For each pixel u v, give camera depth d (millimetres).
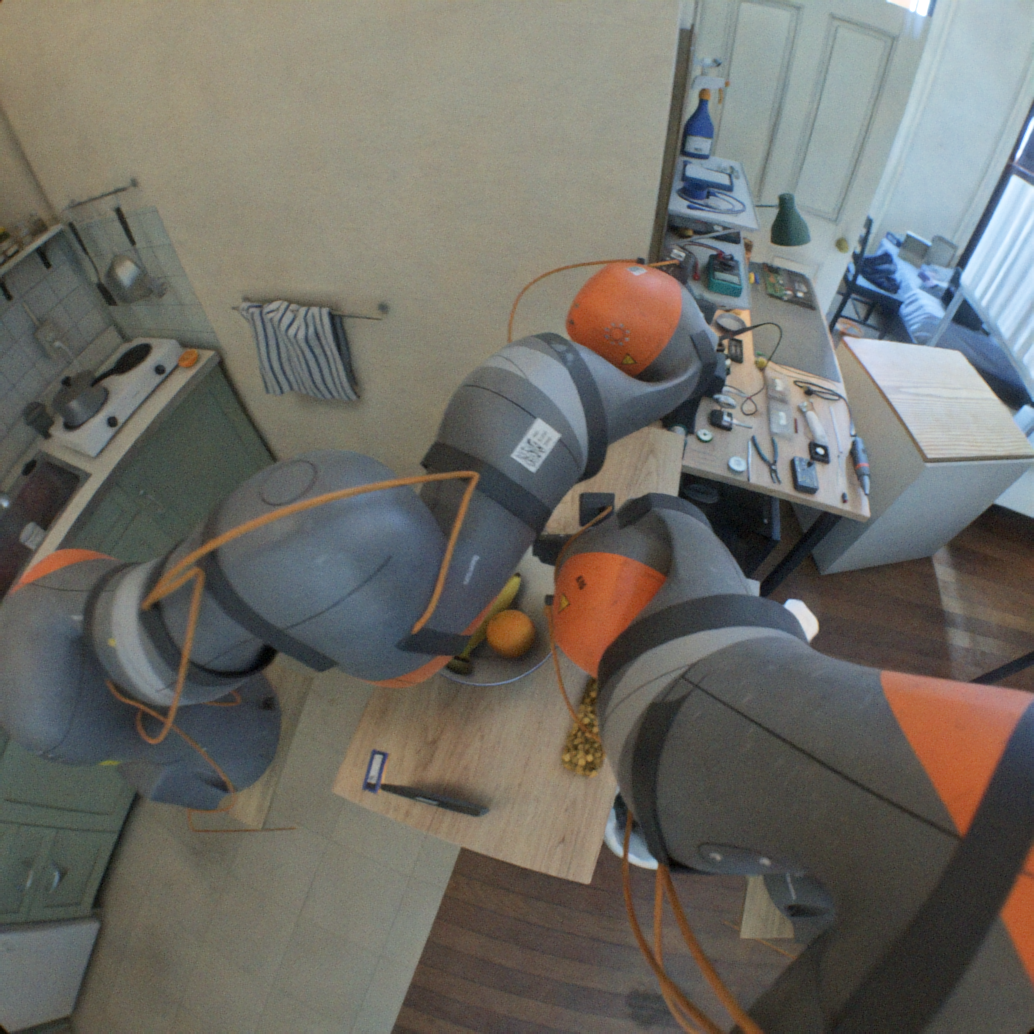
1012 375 2093
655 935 189
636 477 955
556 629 391
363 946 1083
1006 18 1115
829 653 1600
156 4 433
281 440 1656
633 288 420
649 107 525
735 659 198
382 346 1113
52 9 387
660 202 726
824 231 1631
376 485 260
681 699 197
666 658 226
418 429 1349
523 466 355
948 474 1206
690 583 280
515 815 612
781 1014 79
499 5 444
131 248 1010
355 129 658
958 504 1393
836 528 1671
